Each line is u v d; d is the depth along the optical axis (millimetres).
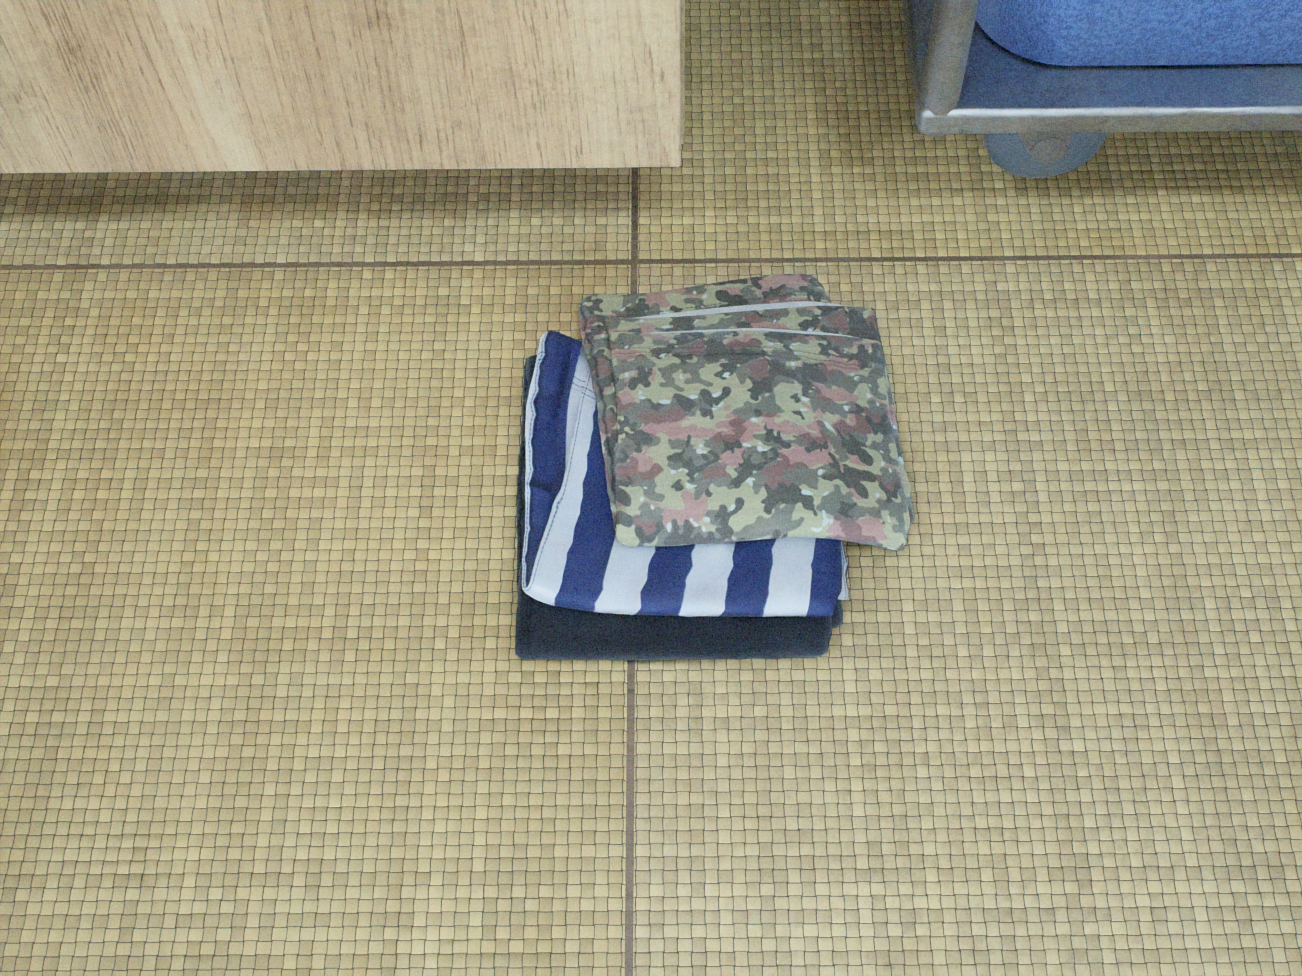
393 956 769
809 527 844
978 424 919
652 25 833
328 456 912
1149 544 879
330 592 868
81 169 921
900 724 827
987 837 796
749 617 838
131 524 891
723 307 951
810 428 877
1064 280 971
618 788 811
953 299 964
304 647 852
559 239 990
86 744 825
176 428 923
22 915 781
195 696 838
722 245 987
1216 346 945
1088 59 895
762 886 785
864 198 1005
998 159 989
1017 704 832
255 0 818
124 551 882
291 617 861
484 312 963
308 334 955
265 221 999
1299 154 1019
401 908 781
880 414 908
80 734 828
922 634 853
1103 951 768
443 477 904
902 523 867
